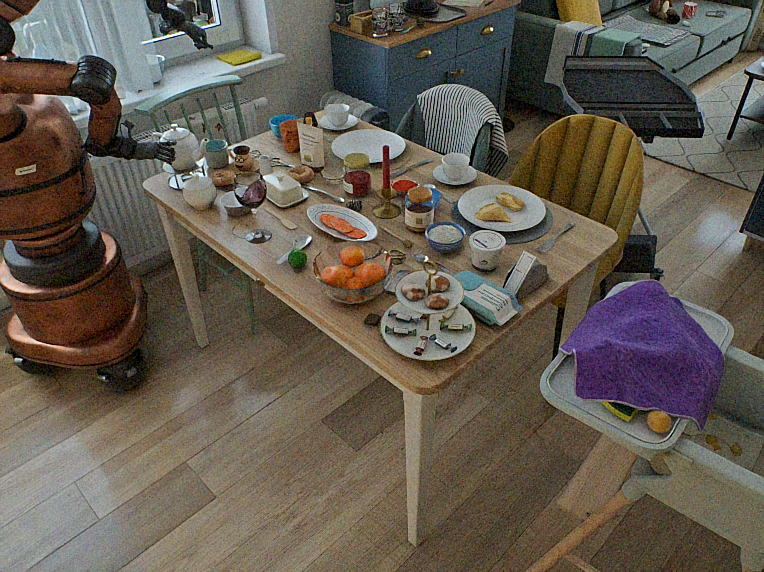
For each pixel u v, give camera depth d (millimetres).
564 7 3789
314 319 1528
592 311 1483
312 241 1750
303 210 1878
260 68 2762
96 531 1873
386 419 2192
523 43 3855
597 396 1238
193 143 1924
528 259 1513
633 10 4514
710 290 2726
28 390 2315
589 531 1502
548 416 2194
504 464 2041
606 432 1229
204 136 2650
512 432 2142
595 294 2713
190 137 1920
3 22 1786
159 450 2099
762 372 1374
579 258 1674
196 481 2004
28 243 1965
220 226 1815
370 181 1923
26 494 1974
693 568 1766
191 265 2226
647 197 3340
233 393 2293
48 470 2043
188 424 2184
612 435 1222
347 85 3096
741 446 1397
